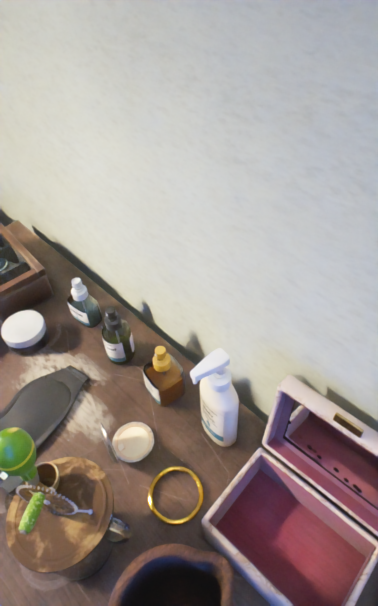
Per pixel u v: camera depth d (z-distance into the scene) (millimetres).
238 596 545
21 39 648
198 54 427
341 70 337
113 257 826
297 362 579
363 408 532
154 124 530
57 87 646
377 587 547
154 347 792
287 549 568
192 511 604
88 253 906
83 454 668
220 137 463
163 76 477
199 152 499
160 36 450
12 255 930
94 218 795
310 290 488
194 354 796
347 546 568
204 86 442
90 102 605
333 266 445
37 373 766
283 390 534
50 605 549
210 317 682
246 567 521
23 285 824
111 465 655
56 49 597
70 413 714
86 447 675
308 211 431
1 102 816
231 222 523
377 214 379
